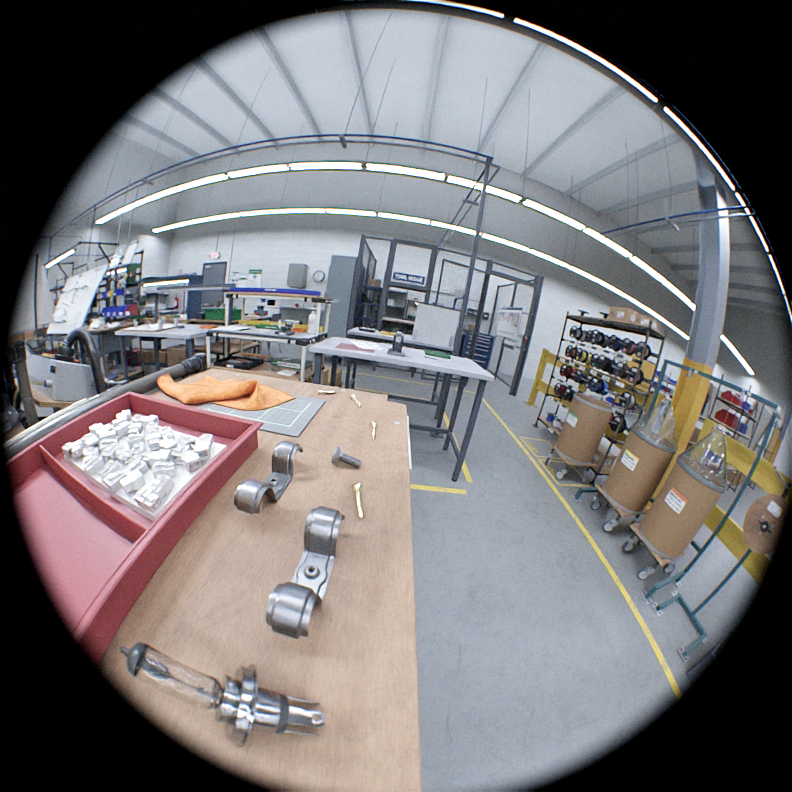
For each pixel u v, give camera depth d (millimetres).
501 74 1786
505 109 2588
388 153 4973
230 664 71
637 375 1669
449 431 2299
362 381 3946
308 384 488
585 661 603
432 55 1649
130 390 266
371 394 495
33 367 206
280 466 225
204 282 6049
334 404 418
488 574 1138
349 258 3975
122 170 2205
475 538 1384
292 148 4738
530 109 2457
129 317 2314
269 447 269
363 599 134
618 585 980
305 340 1614
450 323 2656
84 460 129
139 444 171
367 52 1630
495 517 1577
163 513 115
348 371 2835
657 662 434
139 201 2372
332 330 4430
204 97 1798
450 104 2945
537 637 774
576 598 953
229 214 4441
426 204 5579
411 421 2850
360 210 4697
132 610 66
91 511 99
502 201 5452
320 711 63
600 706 368
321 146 4737
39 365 211
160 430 209
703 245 983
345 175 5215
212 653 72
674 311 6165
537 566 1188
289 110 3130
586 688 475
